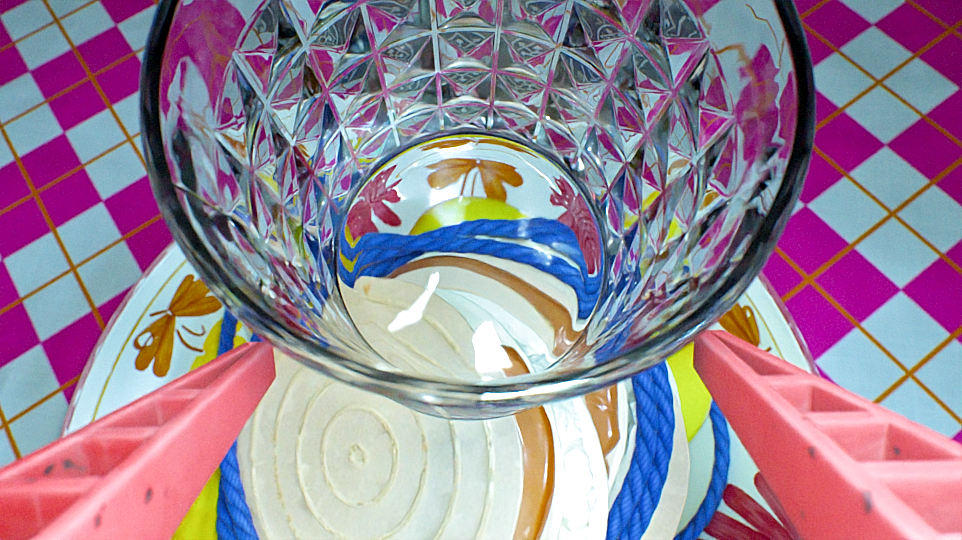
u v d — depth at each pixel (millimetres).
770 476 73
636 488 209
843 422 67
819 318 361
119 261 405
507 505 186
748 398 78
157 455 67
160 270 297
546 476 187
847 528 57
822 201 389
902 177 392
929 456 63
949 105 410
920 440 63
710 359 92
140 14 489
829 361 351
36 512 60
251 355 95
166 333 305
